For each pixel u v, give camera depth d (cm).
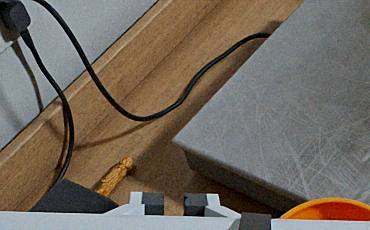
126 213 27.2
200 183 80.8
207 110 79.4
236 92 80.0
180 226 24.0
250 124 76.1
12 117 85.3
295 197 68.4
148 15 93.0
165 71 95.5
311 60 80.1
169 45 97.1
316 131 72.9
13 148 83.0
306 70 79.2
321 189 67.9
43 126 84.7
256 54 83.3
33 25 82.6
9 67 82.2
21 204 86.5
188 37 99.0
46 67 86.5
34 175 86.5
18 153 83.2
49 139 86.2
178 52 97.4
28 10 80.5
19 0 76.7
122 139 89.1
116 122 91.5
